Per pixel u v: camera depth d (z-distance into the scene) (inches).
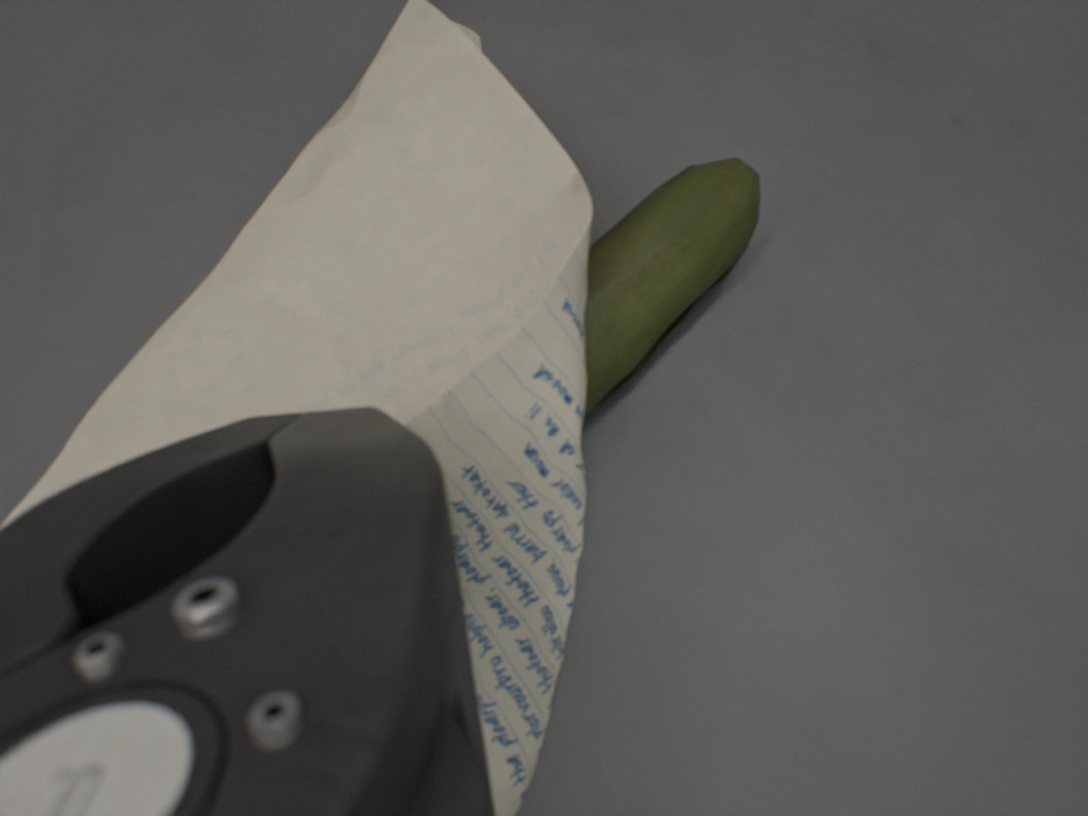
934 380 8.51
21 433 8.55
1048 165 9.92
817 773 6.73
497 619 6.80
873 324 8.87
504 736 6.37
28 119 10.91
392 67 8.41
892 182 9.87
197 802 2.15
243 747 2.32
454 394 6.27
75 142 10.67
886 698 7.00
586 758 6.84
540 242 7.19
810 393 8.48
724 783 6.71
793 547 7.68
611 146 10.32
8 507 8.14
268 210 8.16
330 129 8.48
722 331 8.89
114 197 10.16
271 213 8.06
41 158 10.54
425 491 3.75
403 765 2.48
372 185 7.82
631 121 10.52
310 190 7.99
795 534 7.74
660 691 7.08
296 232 7.74
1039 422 8.23
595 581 7.58
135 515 3.95
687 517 7.86
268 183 10.19
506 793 6.15
